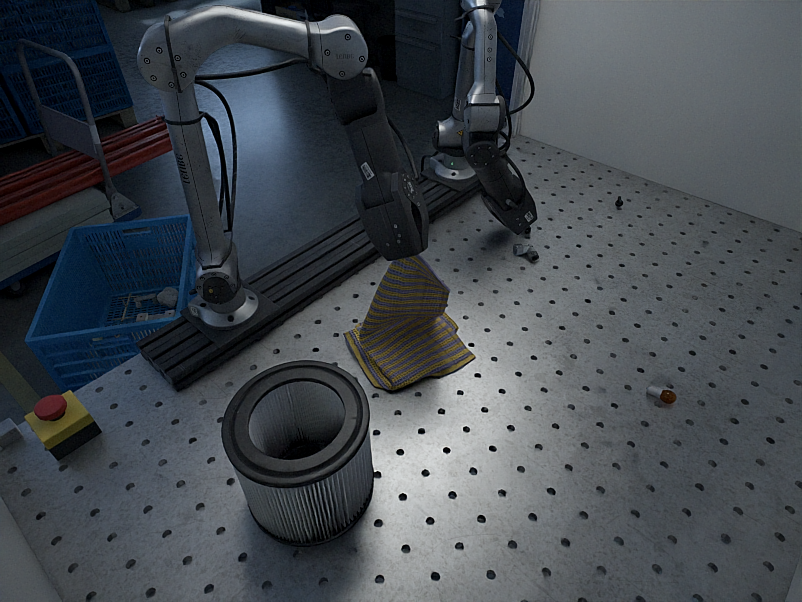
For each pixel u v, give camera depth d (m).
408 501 0.773
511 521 0.751
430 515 0.758
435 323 1.012
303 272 1.088
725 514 0.761
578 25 1.350
